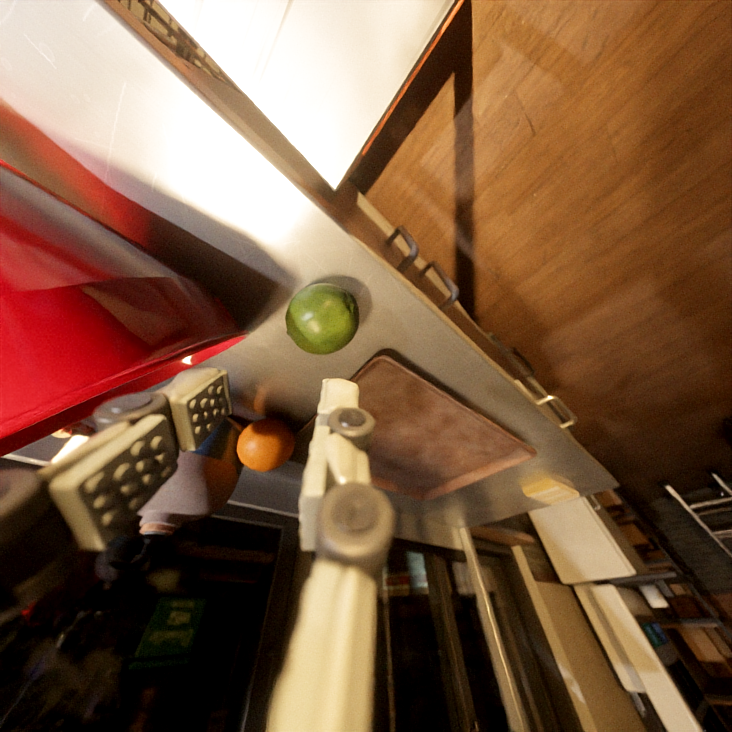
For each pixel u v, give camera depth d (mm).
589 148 788
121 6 135
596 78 686
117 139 154
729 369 1532
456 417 367
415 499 612
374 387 315
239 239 195
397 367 282
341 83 135
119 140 154
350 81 135
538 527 1399
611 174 837
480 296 1136
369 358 285
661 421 1922
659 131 766
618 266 1058
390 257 364
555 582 1270
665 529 3081
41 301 95
